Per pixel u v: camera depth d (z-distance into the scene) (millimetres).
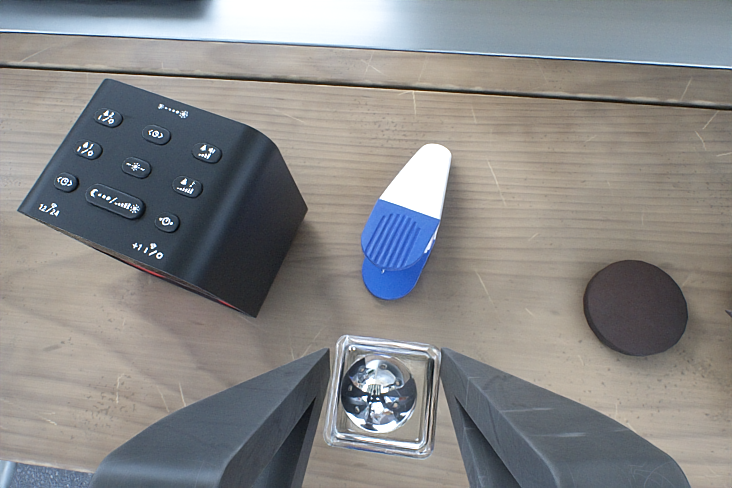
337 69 338
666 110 314
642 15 340
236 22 356
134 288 295
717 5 340
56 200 202
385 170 311
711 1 341
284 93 334
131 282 296
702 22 335
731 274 279
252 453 79
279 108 330
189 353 281
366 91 331
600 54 331
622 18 340
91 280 298
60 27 364
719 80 320
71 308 293
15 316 293
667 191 297
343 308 284
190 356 280
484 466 108
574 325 275
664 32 334
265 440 86
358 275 290
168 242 194
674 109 314
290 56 343
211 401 94
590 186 301
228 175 203
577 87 323
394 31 346
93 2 370
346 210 304
